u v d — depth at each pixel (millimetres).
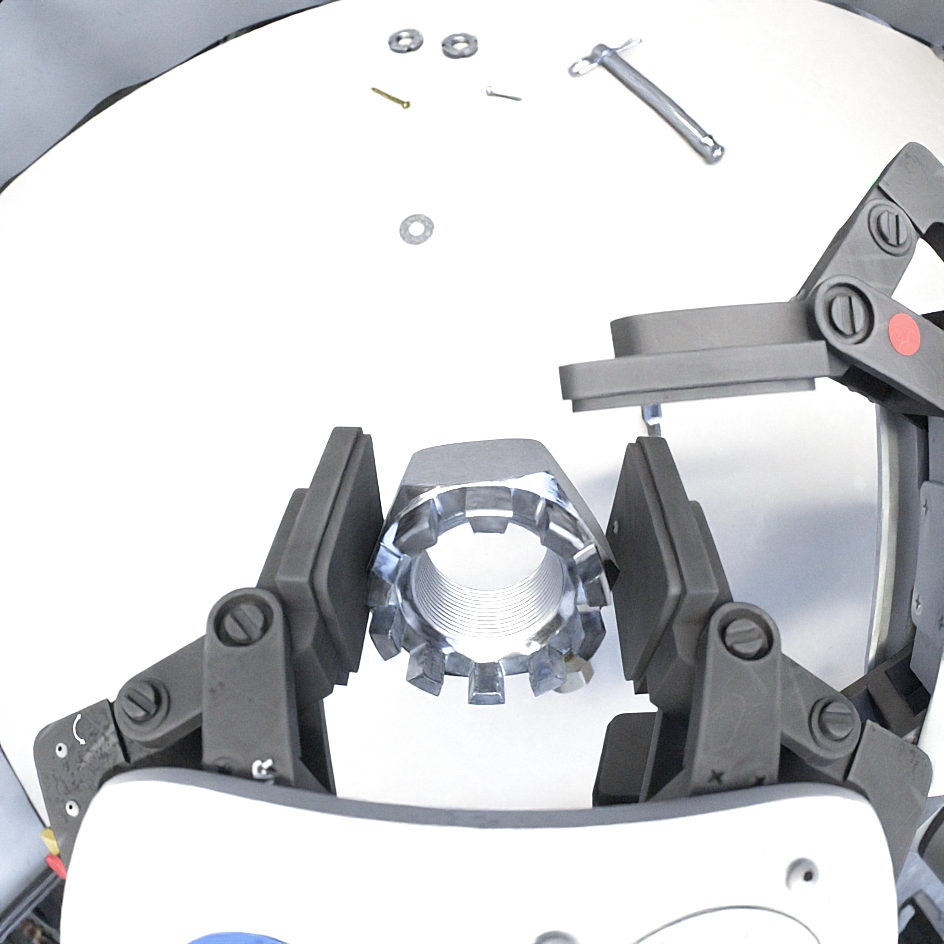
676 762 72
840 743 55
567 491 99
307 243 325
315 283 327
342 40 310
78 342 340
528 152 313
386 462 334
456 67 309
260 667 62
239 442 338
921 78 270
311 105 317
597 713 340
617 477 327
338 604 80
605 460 327
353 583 90
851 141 293
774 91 295
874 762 53
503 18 303
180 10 247
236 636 66
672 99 289
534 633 106
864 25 270
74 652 364
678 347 74
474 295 323
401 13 306
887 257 60
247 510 342
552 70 306
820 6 274
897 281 60
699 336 73
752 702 58
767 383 65
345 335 329
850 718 58
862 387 79
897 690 75
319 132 318
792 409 317
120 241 332
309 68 314
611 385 71
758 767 51
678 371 68
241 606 70
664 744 75
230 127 320
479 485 93
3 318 344
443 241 321
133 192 328
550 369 324
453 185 318
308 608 75
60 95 270
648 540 85
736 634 68
